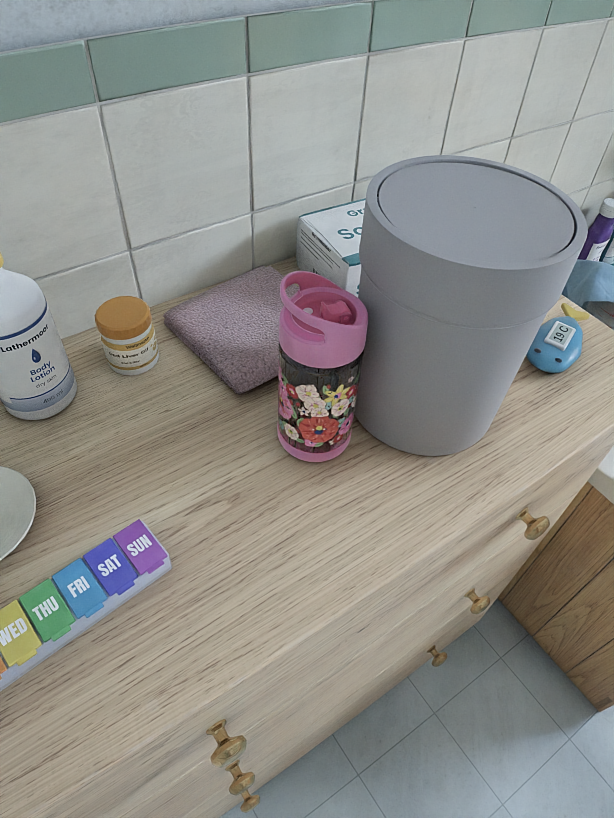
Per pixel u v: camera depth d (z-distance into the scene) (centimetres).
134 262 60.9
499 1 65.3
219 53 51.1
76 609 39.3
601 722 113.0
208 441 52.9
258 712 54.7
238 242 67.4
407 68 64.4
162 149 54.3
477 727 111.8
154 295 65.4
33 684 38.1
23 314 45.4
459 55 67.5
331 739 109.5
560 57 78.0
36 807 33.4
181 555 45.2
